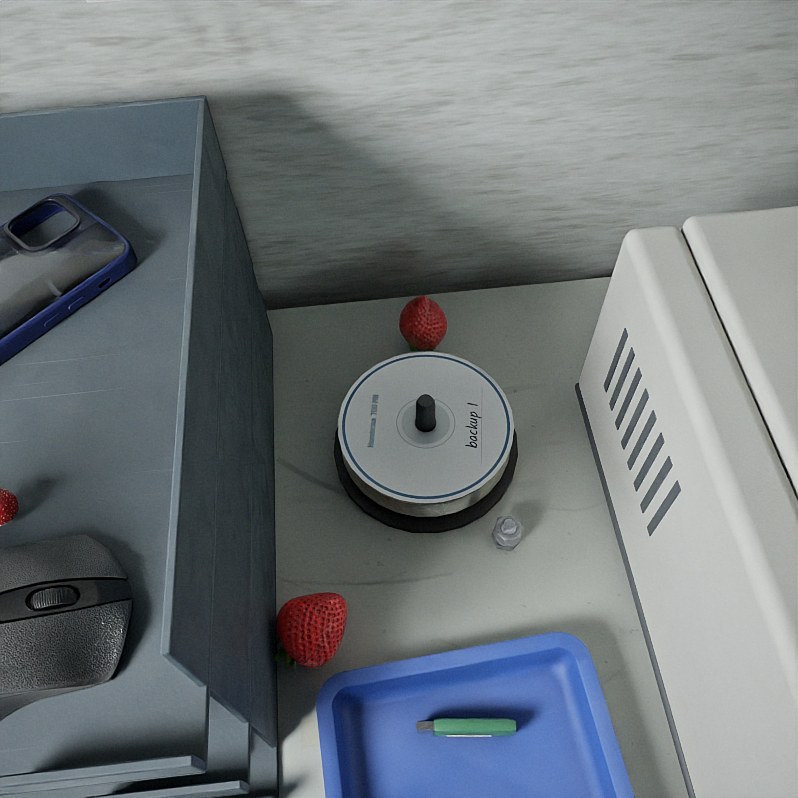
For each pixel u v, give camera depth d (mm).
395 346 587
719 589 339
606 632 462
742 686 326
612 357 456
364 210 559
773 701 300
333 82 467
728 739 345
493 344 585
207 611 301
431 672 432
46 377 374
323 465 531
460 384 522
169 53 441
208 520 319
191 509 293
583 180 556
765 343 361
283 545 499
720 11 454
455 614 471
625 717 435
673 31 462
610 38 461
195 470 305
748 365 359
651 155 543
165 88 459
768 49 479
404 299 612
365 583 483
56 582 293
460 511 502
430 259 611
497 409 510
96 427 357
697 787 389
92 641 290
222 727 359
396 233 582
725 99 508
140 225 431
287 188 534
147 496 336
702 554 353
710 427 343
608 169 550
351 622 470
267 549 464
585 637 460
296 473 528
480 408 511
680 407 362
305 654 426
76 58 438
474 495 484
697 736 382
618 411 455
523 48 461
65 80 448
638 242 407
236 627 352
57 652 280
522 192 560
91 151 432
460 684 442
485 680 443
